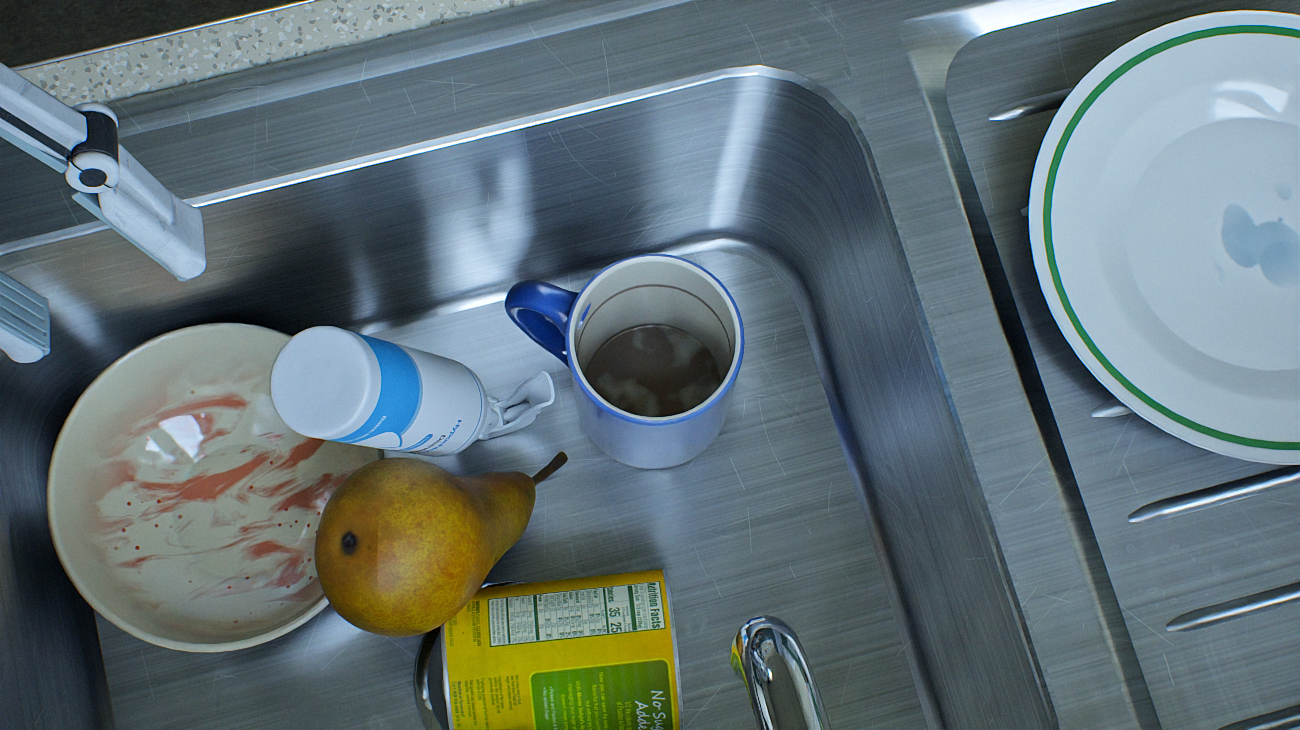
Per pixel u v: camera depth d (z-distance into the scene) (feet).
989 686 2.673
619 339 3.120
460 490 2.705
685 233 3.162
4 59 5.968
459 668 2.743
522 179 2.830
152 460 3.029
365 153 2.661
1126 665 2.472
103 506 2.975
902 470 2.853
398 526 2.612
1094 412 2.582
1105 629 2.479
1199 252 2.622
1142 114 2.649
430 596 2.634
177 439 3.044
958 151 2.684
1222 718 2.468
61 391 3.014
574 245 3.090
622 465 3.083
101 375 2.906
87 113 2.068
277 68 2.692
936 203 2.646
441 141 2.673
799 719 1.966
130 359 2.920
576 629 2.764
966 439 2.550
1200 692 2.477
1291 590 2.507
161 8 6.023
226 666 2.987
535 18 2.716
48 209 2.634
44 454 3.025
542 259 3.107
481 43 2.707
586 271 3.173
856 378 2.989
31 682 2.712
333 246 2.868
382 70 2.695
